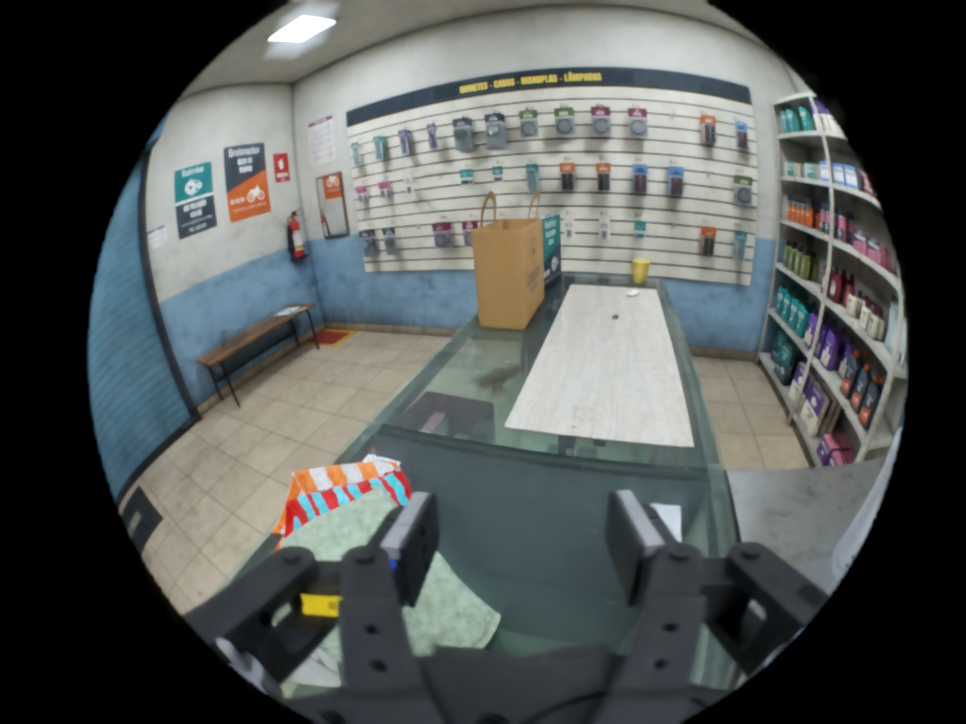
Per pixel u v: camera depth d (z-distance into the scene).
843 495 0.332
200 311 2.225
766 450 1.604
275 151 2.635
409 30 2.024
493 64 2.085
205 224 2.119
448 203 2.700
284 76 2.233
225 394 2.526
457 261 2.910
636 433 0.538
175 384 1.991
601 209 2.378
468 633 0.267
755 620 0.054
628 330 0.889
